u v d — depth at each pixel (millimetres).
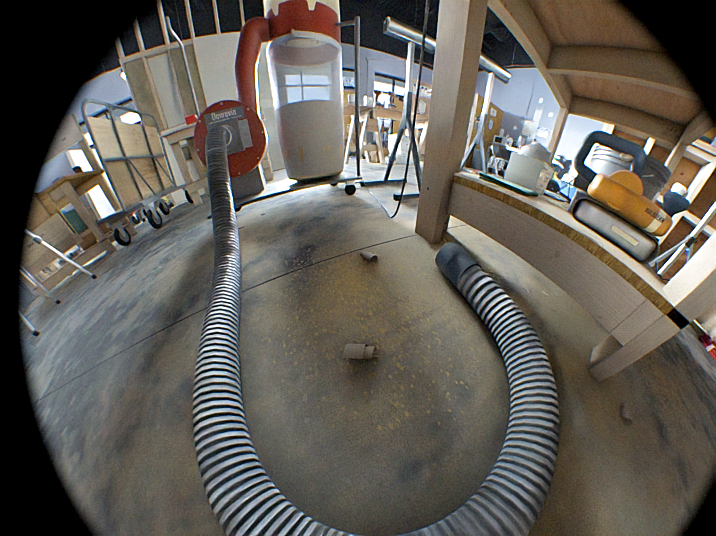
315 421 192
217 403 137
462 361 259
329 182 736
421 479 152
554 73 253
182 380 188
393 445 179
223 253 300
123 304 275
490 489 113
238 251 342
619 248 210
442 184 384
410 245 495
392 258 443
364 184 1035
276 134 2179
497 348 275
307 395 214
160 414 140
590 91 276
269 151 2311
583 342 277
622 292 154
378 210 698
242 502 80
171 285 350
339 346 270
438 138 327
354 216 642
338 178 781
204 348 171
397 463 165
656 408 137
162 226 911
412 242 509
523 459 118
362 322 304
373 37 2338
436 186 403
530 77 2144
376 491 142
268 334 274
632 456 104
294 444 168
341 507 127
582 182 251
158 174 897
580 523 78
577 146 2252
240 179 614
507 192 313
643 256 167
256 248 478
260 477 112
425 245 501
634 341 144
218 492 77
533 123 2829
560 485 119
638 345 138
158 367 188
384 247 480
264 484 108
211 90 1117
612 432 143
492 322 267
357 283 372
